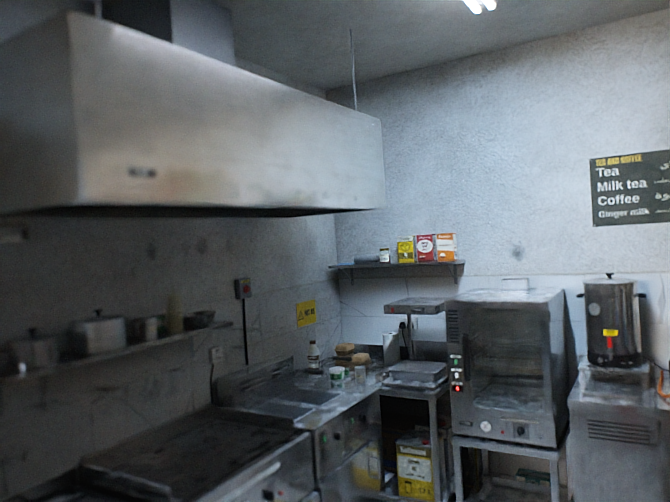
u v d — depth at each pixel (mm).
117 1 2433
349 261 4124
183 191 1730
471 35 3162
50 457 2161
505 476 3509
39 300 2151
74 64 1419
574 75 3220
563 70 3250
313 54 3305
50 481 2107
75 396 2264
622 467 2649
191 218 2686
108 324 2169
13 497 1985
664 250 3029
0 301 2023
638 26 3032
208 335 2770
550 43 3280
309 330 3807
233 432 2661
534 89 3344
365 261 3924
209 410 2837
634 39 3046
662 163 3006
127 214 2518
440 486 3071
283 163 2210
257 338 3309
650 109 3025
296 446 2465
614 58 3104
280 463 2357
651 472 2584
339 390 3229
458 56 3530
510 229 3471
